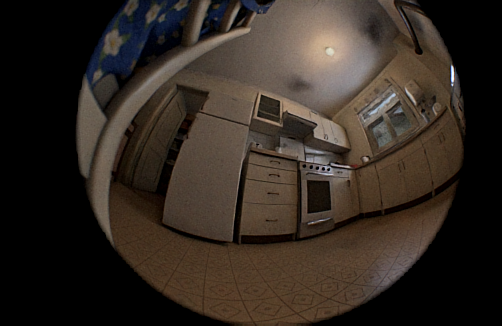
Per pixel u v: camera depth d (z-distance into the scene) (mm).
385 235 324
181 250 270
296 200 974
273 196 922
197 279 116
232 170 860
